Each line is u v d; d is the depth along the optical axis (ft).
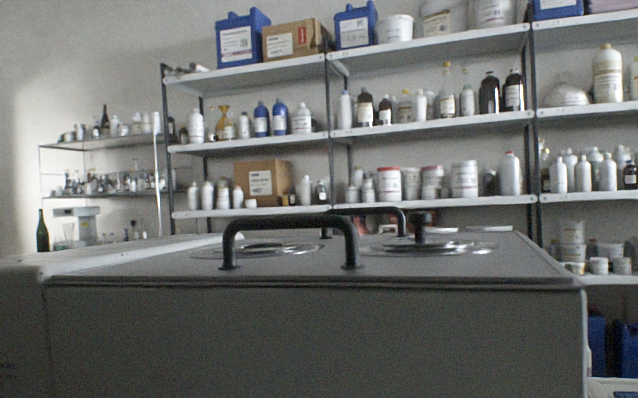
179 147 9.393
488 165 8.977
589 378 1.973
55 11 12.098
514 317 0.846
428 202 7.918
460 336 0.877
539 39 8.119
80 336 1.162
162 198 11.317
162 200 11.320
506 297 0.848
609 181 7.159
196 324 1.056
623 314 8.371
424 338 0.898
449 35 7.691
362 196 8.420
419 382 0.905
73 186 10.632
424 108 8.077
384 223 9.653
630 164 7.124
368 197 8.314
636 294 8.290
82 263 1.327
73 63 11.973
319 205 8.535
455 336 0.880
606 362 7.714
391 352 0.919
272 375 1.002
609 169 7.151
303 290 0.973
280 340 0.993
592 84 8.123
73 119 12.049
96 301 1.141
